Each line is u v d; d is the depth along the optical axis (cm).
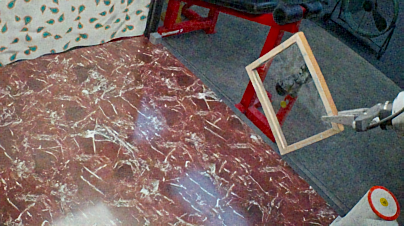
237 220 93.0
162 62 147.6
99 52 145.0
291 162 115.0
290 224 93.6
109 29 149.4
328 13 449.1
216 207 95.8
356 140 265.2
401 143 271.8
